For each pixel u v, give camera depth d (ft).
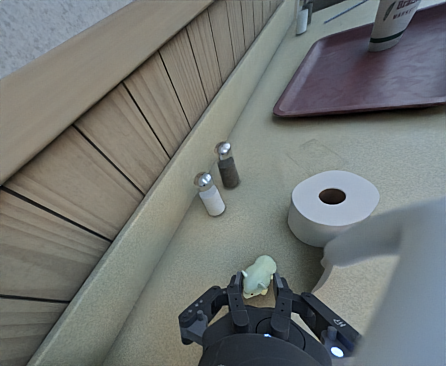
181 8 0.738
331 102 1.124
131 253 0.770
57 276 0.587
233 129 1.403
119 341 0.790
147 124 0.765
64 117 0.480
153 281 0.898
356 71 1.204
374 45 1.229
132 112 0.693
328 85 1.234
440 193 0.646
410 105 0.823
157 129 0.819
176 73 0.845
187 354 0.663
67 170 0.547
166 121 0.856
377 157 0.815
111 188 0.685
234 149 1.254
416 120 0.845
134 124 0.711
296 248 0.727
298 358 0.214
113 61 0.556
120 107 0.647
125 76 0.603
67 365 0.625
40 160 0.487
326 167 0.888
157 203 0.843
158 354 0.701
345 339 0.319
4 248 0.463
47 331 0.597
